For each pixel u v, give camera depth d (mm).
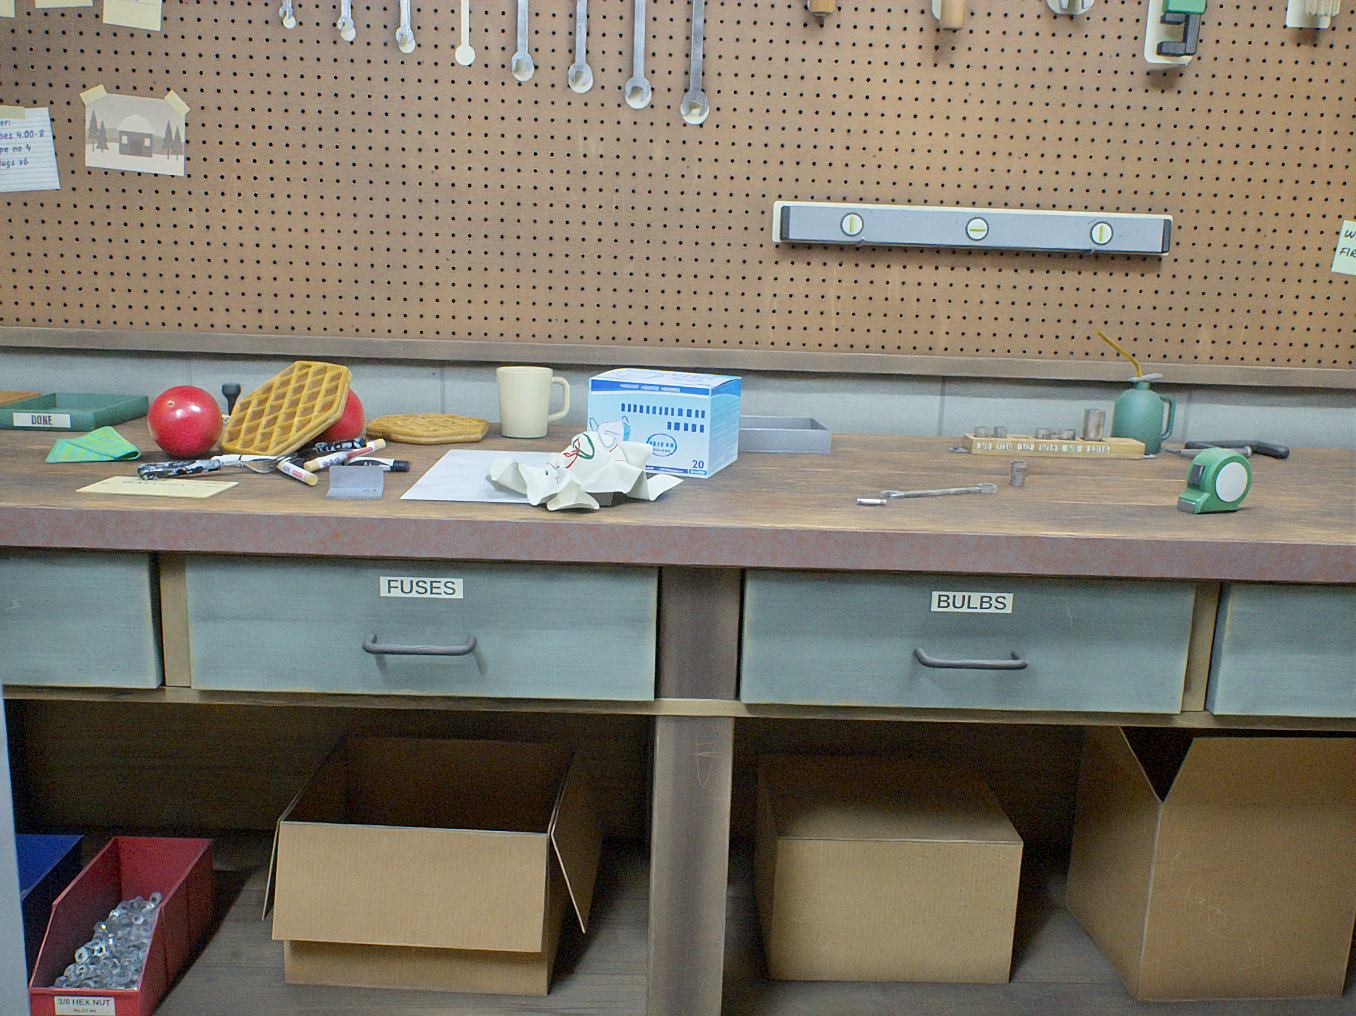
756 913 1904
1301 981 1719
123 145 1886
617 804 2107
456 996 1669
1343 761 1607
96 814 2093
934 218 1908
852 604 1364
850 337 1970
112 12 1846
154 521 1305
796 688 1384
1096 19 1875
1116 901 1774
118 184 1899
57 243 1916
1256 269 1959
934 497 1508
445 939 1612
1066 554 1332
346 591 1350
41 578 1341
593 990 1693
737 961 1774
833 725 2084
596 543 1320
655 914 1464
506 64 1873
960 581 1361
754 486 1538
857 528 1329
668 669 1399
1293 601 1373
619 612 1361
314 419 1566
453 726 2071
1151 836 1670
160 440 1554
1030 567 1334
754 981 1727
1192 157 1921
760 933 1849
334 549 1316
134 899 1805
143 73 1866
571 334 1961
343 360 1978
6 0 1839
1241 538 1340
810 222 1905
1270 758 1595
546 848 1620
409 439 1755
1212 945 1696
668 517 1345
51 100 1871
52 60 1859
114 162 1891
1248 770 1608
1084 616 1372
